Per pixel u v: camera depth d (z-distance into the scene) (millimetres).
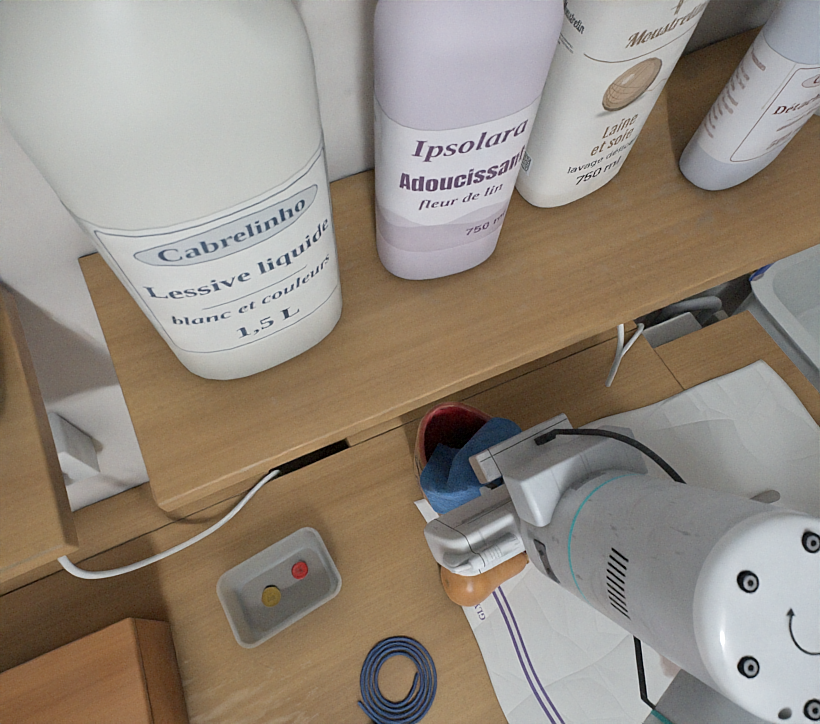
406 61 285
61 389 578
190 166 240
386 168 351
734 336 963
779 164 495
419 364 417
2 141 357
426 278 440
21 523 367
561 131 406
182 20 207
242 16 218
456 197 365
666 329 1023
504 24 276
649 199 480
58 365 546
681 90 526
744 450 886
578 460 426
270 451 388
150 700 640
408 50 281
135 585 790
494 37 278
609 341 954
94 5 197
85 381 582
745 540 290
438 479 645
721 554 290
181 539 813
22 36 207
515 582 801
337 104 425
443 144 325
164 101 216
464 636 774
